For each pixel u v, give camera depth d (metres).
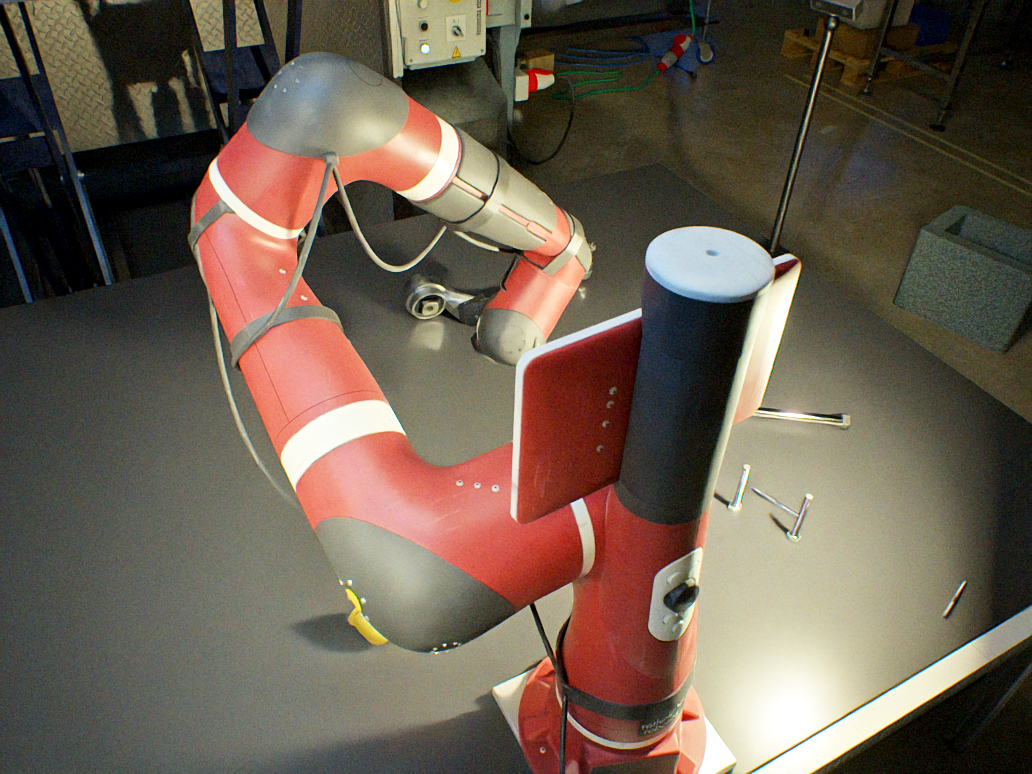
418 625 0.626
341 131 0.727
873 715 0.947
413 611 0.622
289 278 0.771
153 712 0.919
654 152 3.794
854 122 4.155
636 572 0.672
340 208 3.289
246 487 1.183
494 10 2.653
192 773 0.869
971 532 1.161
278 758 0.885
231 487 1.182
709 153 3.806
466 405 1.335
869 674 0.984
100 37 3.191
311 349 0.711
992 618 1.050
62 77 3.209
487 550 0.638
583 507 0.676
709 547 1.126
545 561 0.662
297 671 0.965
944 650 1.013
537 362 0.516
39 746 0.885
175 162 3.586
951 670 0.995
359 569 0.637
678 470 0.592
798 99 4.373
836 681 0.976
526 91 2.882
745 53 4.924
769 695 0.960
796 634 1.024
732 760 0.885
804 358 1.459
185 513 1.143
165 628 1.002
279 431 0.694
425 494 0.654
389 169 0.791
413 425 1.294
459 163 0.838
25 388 1.332
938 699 1.001
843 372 1.432
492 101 2.573
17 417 1.279
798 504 1.192
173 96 3.448
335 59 0.727
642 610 0.696
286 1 3.070
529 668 0.978
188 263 3.240
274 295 0.740
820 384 1.405
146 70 3.339
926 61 4.146
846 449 1.284
